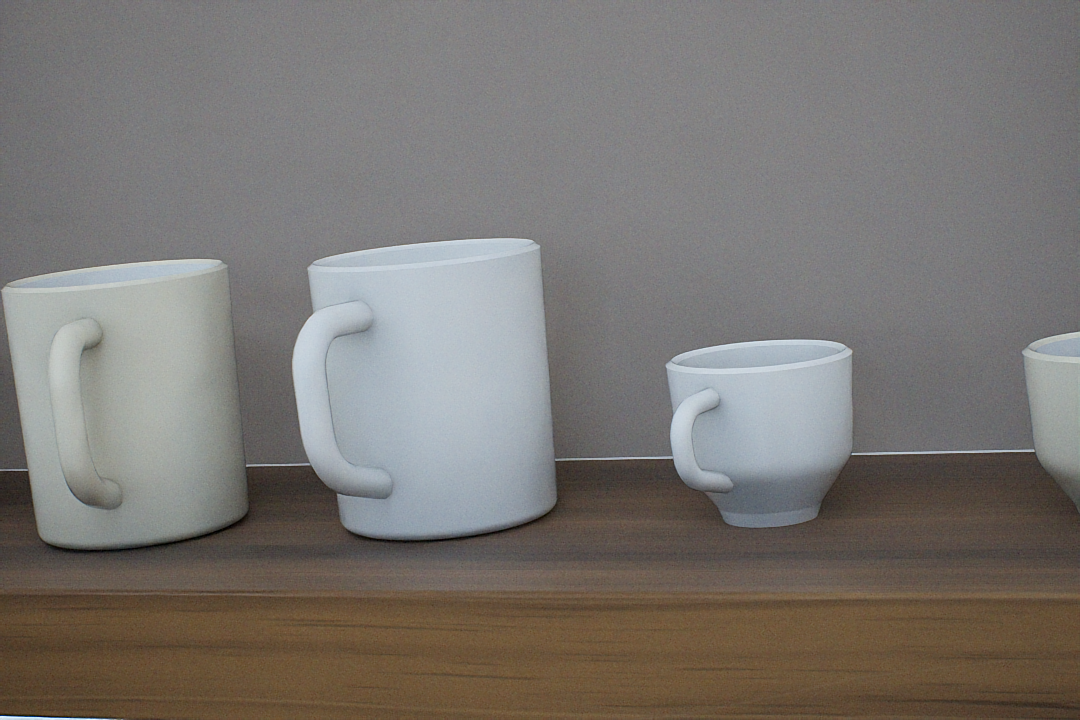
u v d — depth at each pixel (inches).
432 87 33.43
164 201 35.44
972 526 26.74
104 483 28.93
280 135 34.49
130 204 35.67
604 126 32.54
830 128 31.33
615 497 30.41
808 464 27.16
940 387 31.38
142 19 35.02
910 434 31.66
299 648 26.78
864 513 28.00
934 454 31.35
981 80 30.46
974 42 30.40
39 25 35.72
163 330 29.52
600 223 32.82
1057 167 30.28
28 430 30.19
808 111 31.40
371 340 28.26
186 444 29.86
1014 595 23.51
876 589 24.20
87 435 28.30
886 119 31.02
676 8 31.85
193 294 29.80
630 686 25.28
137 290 29.29
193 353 29.85
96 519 29.74
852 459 31.53
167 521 29.83
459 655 26.01
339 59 33.90
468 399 28.30
